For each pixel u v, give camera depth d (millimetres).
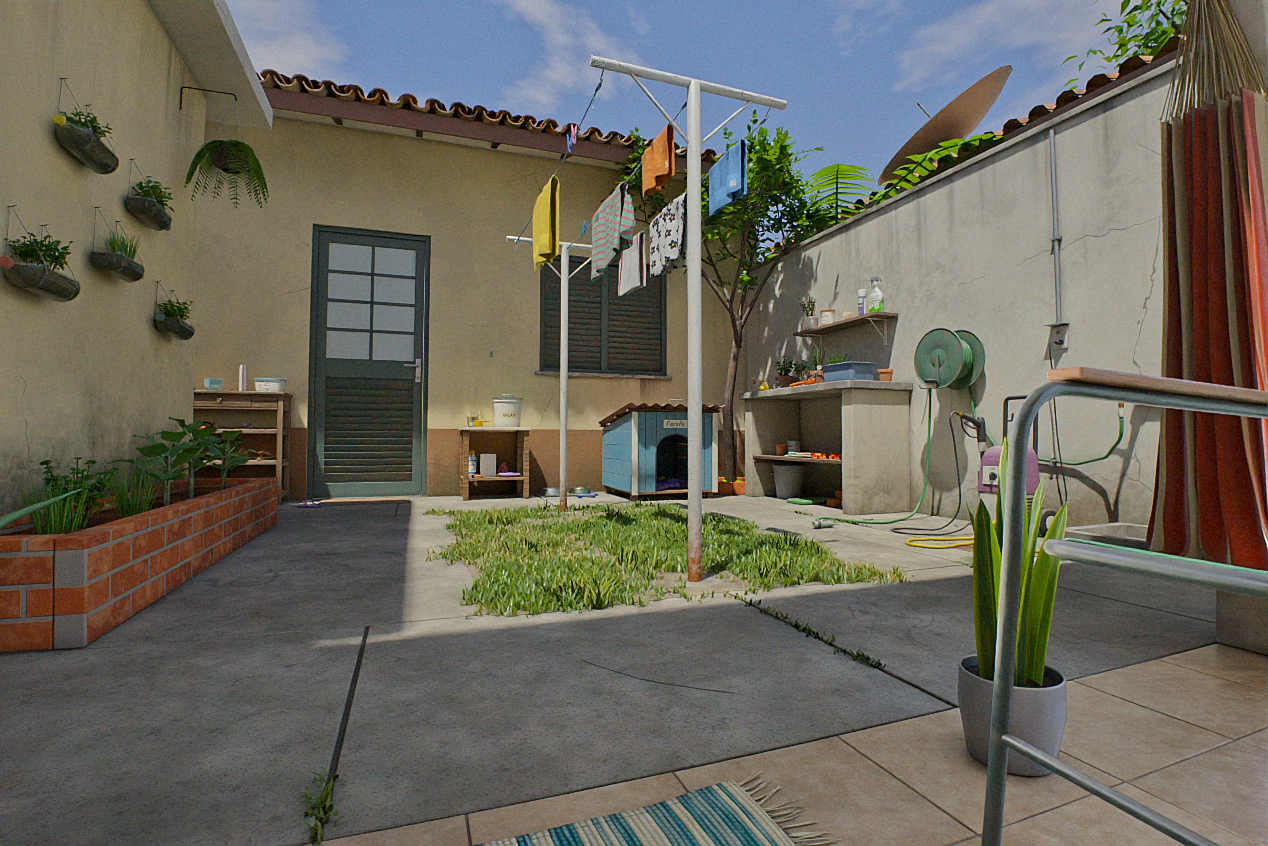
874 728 1006
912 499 3883
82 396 2123
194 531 2037
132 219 2474
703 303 5743
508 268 5097
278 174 4498
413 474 4823
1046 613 888
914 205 3894
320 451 4589
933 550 2578
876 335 4214
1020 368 3186
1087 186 2856
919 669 1262
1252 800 773
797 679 1216
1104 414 2778
